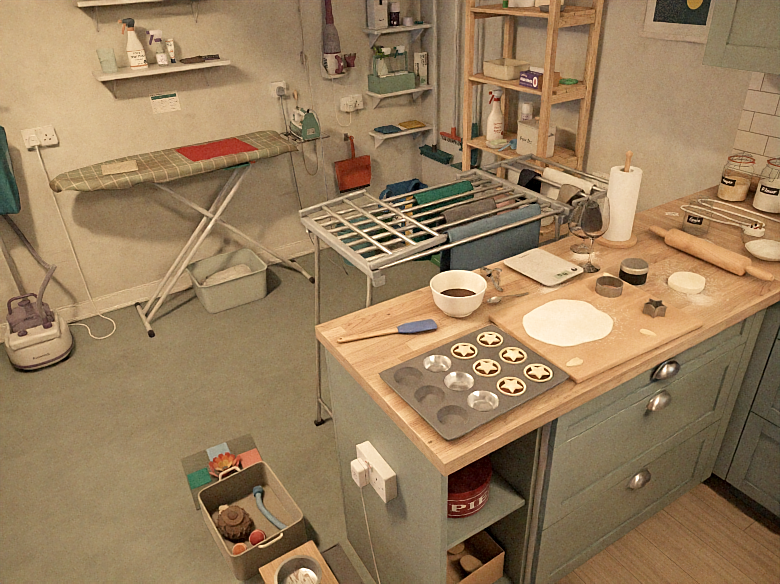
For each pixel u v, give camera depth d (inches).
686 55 93.48
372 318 64.10
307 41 136.67
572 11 99.96
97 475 94.01
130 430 102.69
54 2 109.20
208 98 130.51
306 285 144.65
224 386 112.07
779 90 83.53
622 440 64.67
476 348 56.97
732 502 84.39
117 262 135.12
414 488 54.79
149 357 121.30
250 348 122.52
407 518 58.77
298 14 133.06
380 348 59.23
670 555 77.61
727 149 92.33
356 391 60.53
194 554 80.81
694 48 92.06
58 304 132.19
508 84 111.46
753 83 86.20
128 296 139.19
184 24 121.93
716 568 75.75
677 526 81.36
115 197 129.02
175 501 88.84
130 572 78.85
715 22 75.73
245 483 88.25
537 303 64.12
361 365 56.95
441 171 161.18
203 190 138.55
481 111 139.62
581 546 70.97
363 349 59.21
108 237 131.77
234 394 109.90
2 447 100.41
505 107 128.75
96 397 110.88
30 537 84.36
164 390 111.81
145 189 131.61
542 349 56.87
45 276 115.73
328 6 132.77
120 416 105.96
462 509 60.07
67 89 115.98
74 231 127.55
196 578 77.67
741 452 79.16
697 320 60.00
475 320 62.89
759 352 72.73
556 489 60.68
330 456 95.39
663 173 103.19
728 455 81.07
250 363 118.03
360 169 155.87
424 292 68.44
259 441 99.02
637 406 62.43
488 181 97.15
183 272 144.48
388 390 53.56
